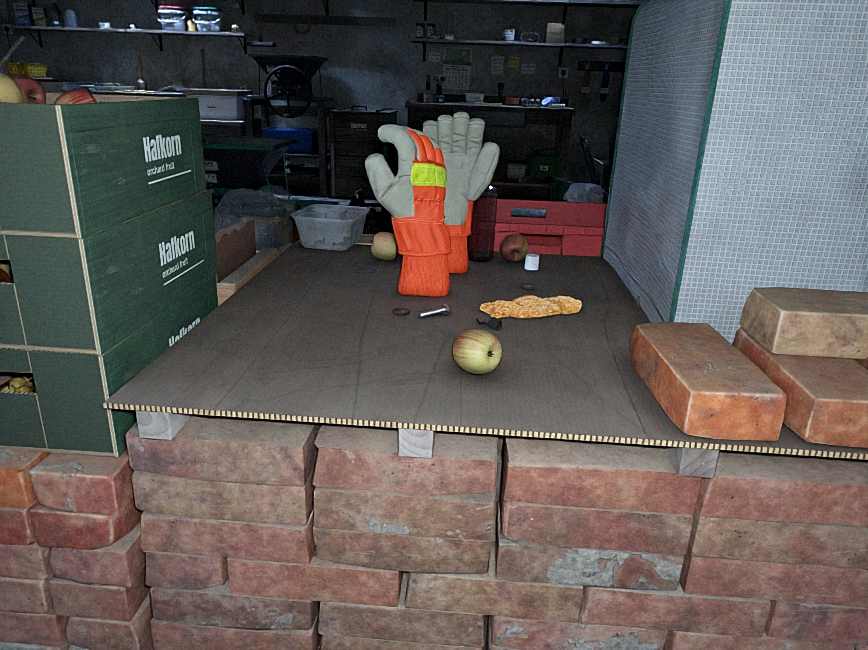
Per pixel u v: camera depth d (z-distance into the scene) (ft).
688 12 3.415
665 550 2.806
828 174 3.046
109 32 18.690
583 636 3.007
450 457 2.725
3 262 3.320
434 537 2.879
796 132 3.003
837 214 3.105
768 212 3.135
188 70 19.120
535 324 3.756
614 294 4.356
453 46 18.350
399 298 4.120
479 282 4.513
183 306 3.601
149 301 3.208
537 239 6.940
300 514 2.886
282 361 3.146
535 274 4.753
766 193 3.106
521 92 18.644
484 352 2.949
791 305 2.883
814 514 2.687
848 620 2.875
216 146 10.160
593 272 4.858
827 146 3.007
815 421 2.516
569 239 5.689
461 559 2.908
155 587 3.128
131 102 2.950
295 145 18.134
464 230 4.588
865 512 2.669
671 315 3.347
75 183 2.568
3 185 2.580
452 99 18.784
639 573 2.859
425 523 2.846
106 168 2.781
